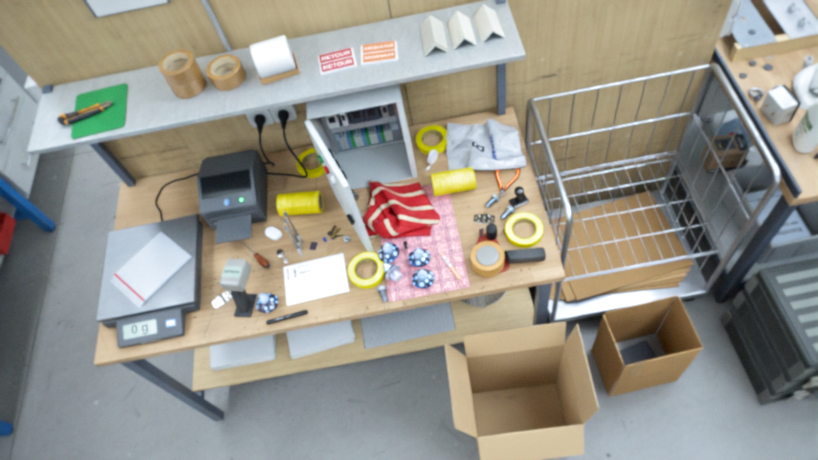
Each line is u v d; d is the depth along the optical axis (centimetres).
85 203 351.6
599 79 230.1
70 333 307.7
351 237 210.4
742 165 286.1
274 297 197.6
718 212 274.7
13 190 315.1
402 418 265.5
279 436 267.8
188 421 276.4
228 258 211.9
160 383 226.9
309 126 185.6
